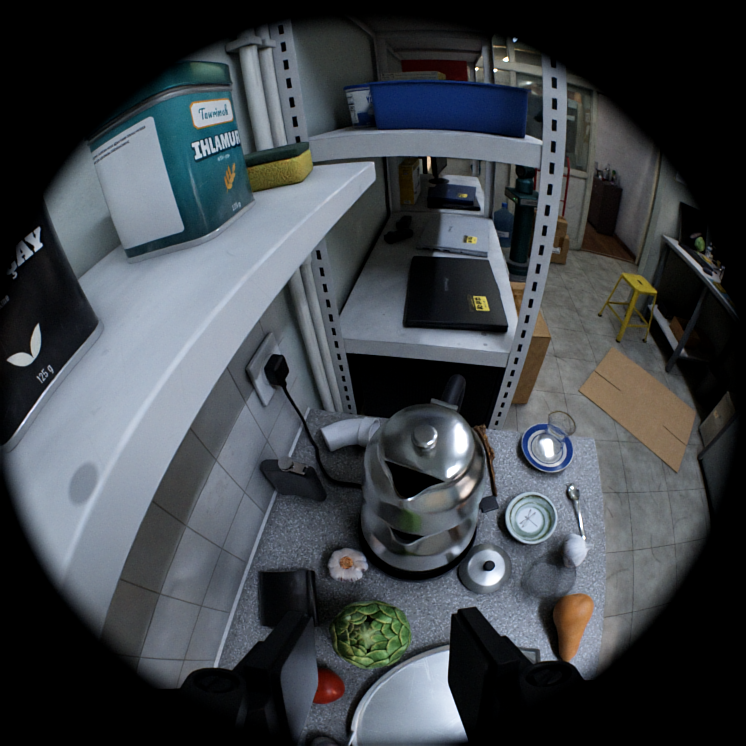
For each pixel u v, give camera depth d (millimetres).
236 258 134
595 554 419
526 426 1663
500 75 6321
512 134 403
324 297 671
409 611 415
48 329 81
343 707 304
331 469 605
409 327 757
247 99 301
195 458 360
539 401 1764
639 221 2707
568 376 1866
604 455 1458
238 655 364
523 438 588
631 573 991
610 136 2792
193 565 343
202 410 370
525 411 1730
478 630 61
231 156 159
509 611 389
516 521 486
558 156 354
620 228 3249
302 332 610
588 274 2732
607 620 875
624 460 1410
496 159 394
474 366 830
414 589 440
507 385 737
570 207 2784
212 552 386
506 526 473
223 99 131
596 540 436
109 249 211
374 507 328
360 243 987
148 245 157
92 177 164
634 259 2989
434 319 733
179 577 312
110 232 206
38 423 77
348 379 845
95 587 52
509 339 703
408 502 286
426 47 941
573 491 508
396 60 1174
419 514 292
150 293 126
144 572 256
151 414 80
